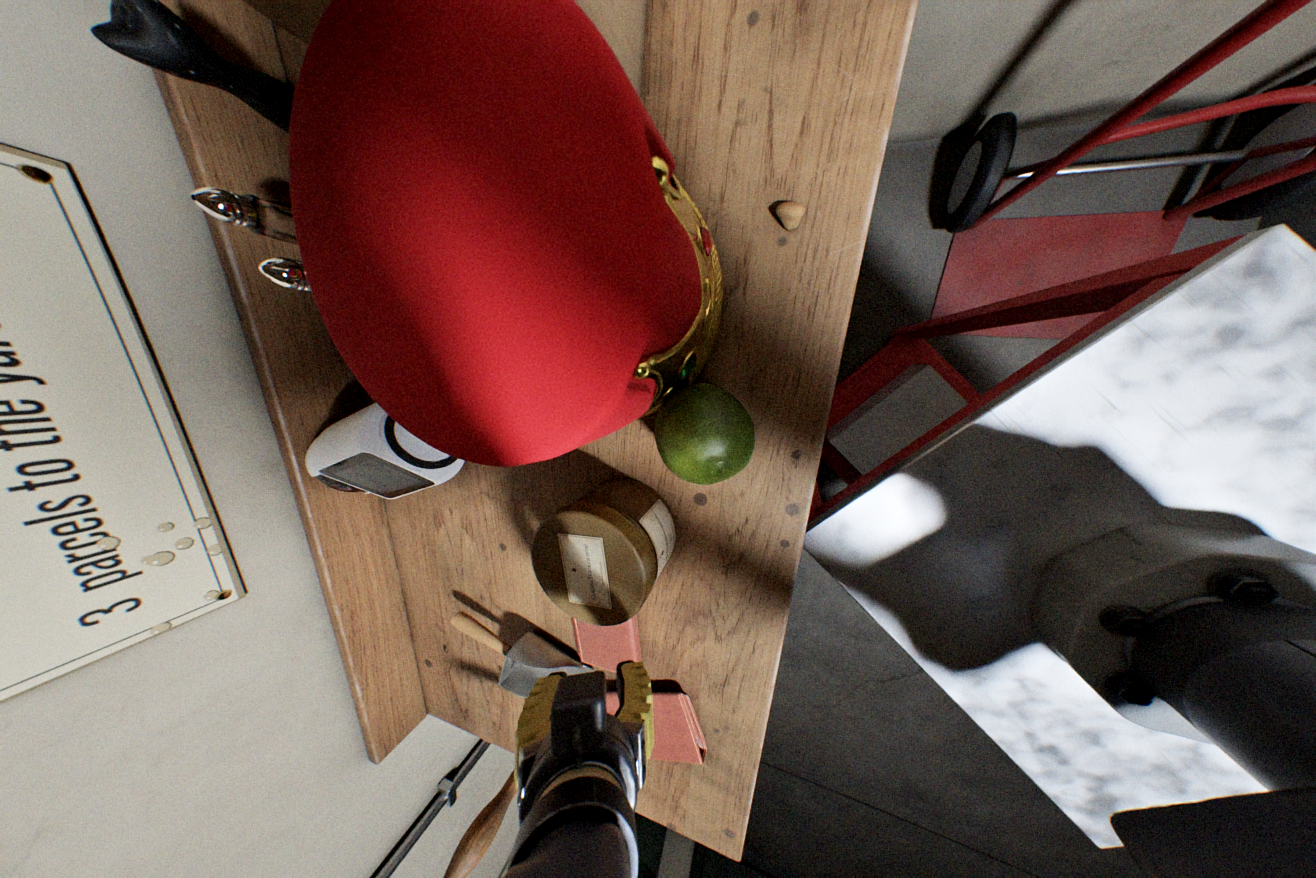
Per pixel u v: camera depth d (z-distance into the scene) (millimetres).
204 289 289
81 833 283
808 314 232
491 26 113
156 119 261
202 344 292
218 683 333
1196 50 581
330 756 436
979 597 320
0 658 239
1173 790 317
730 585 309
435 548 423
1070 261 793
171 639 303
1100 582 256
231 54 276
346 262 158
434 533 415
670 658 355
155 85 260
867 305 937
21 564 238
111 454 260
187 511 295
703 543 305
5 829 256
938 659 348
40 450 237
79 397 246
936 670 352
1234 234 722
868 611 357
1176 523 265
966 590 322
